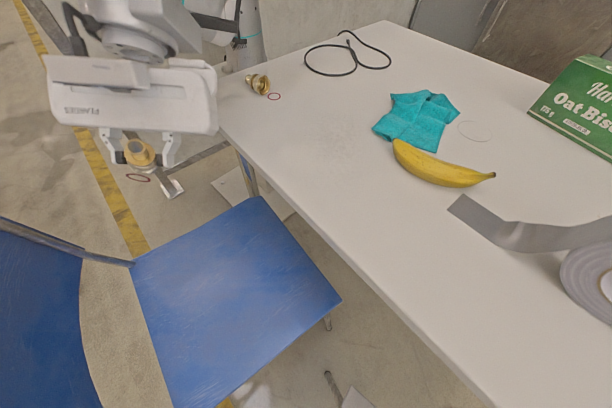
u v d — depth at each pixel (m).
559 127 0.468
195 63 0.293
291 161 0.412
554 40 1.175
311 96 0.527
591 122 0.427
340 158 0.419
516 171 0.411
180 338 0.517
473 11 1.376
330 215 0.351
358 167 0.408
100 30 0.265
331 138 0.449
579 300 0.282
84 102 0.291
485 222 0.350
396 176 0.398
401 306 0.281
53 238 0.444
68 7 0.223
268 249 0.639
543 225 0.312
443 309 0.280
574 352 0.258
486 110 0.512
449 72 0.602
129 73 0.237
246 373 0.489
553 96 0.458
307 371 0.851
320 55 0.639
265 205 0.734
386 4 1.430
